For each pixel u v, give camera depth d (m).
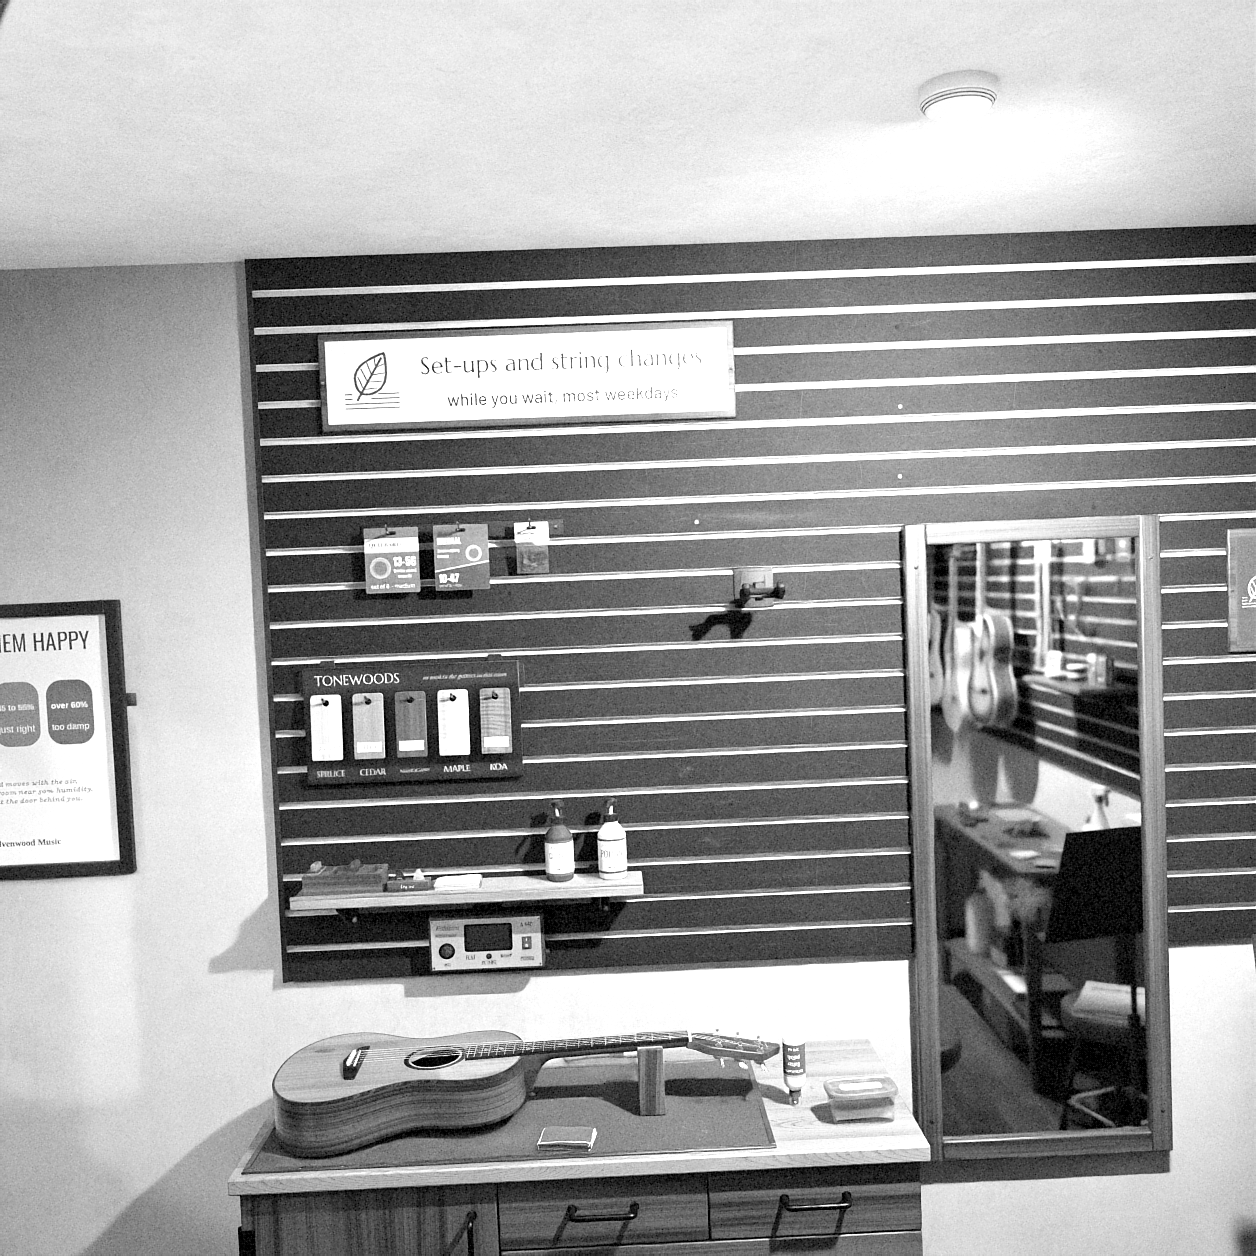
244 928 2.584
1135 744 2.574
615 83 1.693
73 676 2.544
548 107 1.769
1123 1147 2.597
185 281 2.524
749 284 2.530
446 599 2.545
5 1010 2.581
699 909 2.584
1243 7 1.536
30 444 2.531
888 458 2.553
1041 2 1.500
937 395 2.548
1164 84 1.775
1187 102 1.849
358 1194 2.126
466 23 1.495
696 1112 2.280
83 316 2.523
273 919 2.585
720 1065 2.494
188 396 2.534
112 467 2.537
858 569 2.561
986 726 2.566
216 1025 2.592
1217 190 2.302
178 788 2.569
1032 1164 2.643
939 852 2.575
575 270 2.521
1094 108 1.859
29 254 2.413
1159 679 2.555
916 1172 2.146
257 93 1.679
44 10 1.420
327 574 2.537
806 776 2.577
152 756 2.564
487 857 2.570
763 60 1.637
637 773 2.569
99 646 2.542
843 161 2.054
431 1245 2.133
